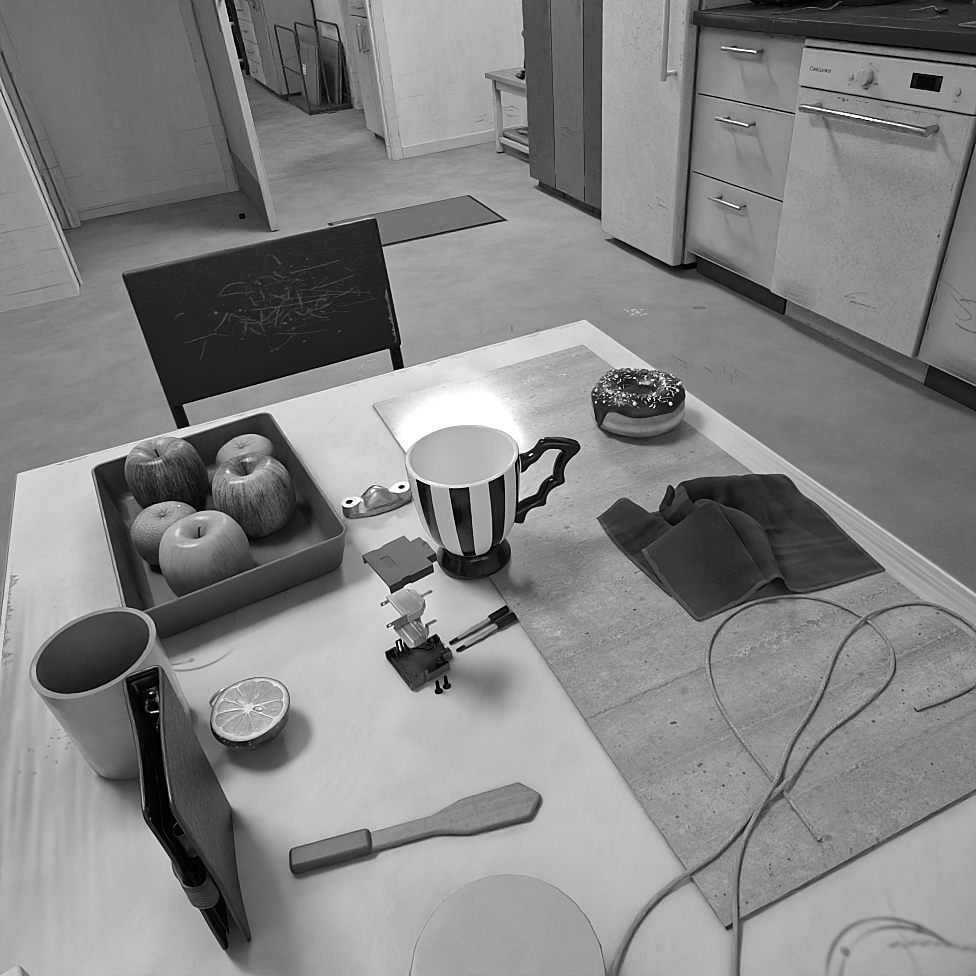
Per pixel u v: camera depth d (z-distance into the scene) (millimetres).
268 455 798
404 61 4785
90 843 508
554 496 761
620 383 847
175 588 656
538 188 4264
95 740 512
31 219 3293
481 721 559
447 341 2804
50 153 4197
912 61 1935
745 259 2746
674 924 437
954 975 405
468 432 674
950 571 1673
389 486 804
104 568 735
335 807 514
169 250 3933
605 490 762
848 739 518
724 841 467
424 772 529
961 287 2018
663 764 515
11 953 455
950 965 409
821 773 500
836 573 642
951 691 542
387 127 4966
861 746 513
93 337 3110
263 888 474
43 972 445
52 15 4005
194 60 4337
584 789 509
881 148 2092
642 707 553
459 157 4975
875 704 538
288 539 742
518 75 4432
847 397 2272
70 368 2891
